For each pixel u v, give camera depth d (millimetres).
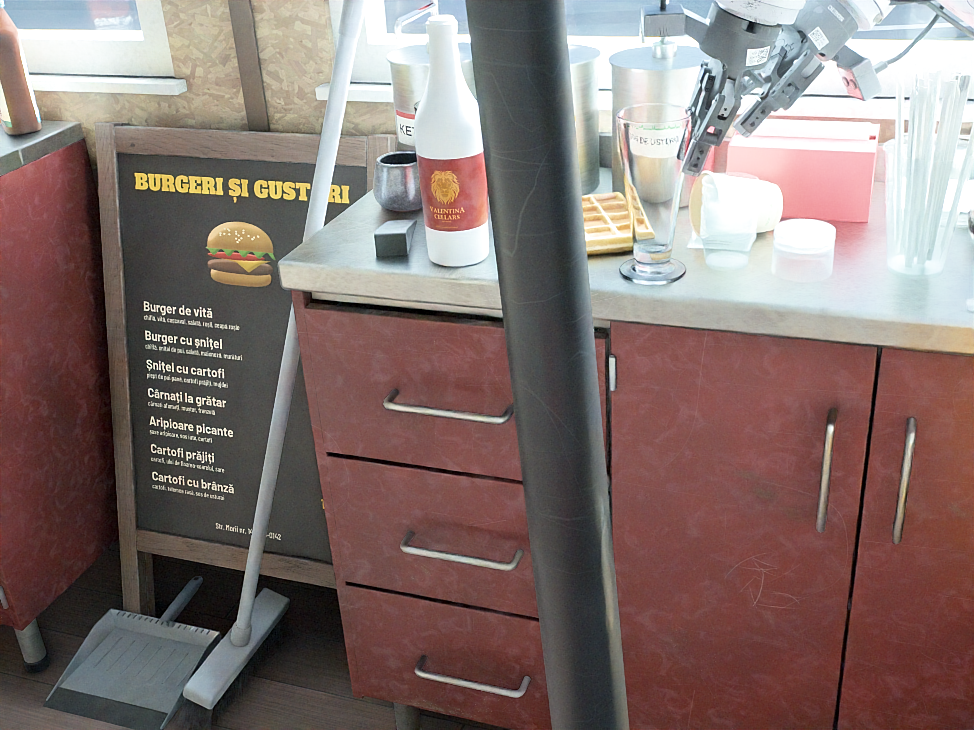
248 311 1899
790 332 1189
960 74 1153
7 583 1886
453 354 1381
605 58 1623
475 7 233
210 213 1882
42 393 1916
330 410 1491
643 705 1544
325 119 1399
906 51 1203
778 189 1341
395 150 1762
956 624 1314
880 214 1399
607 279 1268
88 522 2068
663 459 1347
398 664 1675
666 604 1448
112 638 2124
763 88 1166
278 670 2024
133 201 1929
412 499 1514
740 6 1088
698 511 1365
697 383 1284
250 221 1859
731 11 1111
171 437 2015
